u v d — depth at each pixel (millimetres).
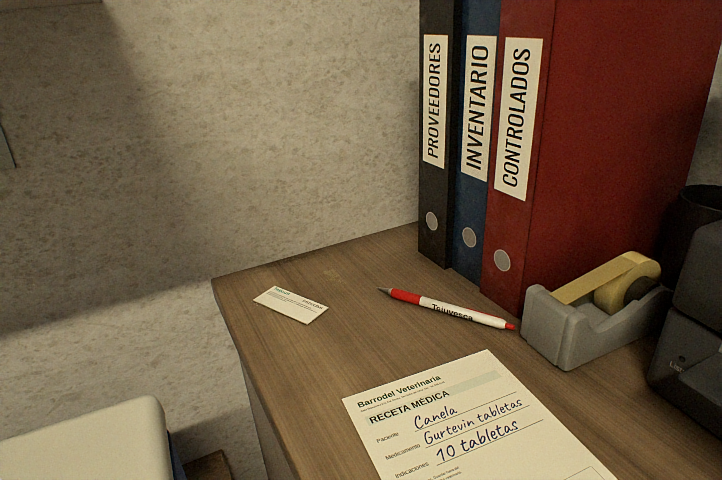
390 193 622
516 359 391
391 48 540
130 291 502
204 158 486
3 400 478
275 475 589
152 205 479
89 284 478
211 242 526
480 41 400
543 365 383
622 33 363
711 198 471
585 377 367
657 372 339
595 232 454
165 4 414
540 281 439
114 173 449
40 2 315
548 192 394
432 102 471
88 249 464
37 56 382
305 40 489
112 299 496
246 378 587
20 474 332
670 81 420
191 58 442
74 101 408
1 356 460
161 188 477
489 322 429
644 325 396
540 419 331
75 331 489
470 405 347
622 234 481
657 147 451
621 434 315
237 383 622
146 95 436
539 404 344
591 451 304
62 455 348
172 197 486
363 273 534
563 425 325
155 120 448
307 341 427
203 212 508
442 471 298
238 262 553
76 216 446
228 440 654
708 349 297
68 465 340
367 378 380
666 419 323
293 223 569
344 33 506
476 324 438
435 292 491
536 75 349
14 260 433
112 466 339
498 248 442
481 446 313
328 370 391
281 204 551
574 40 340
